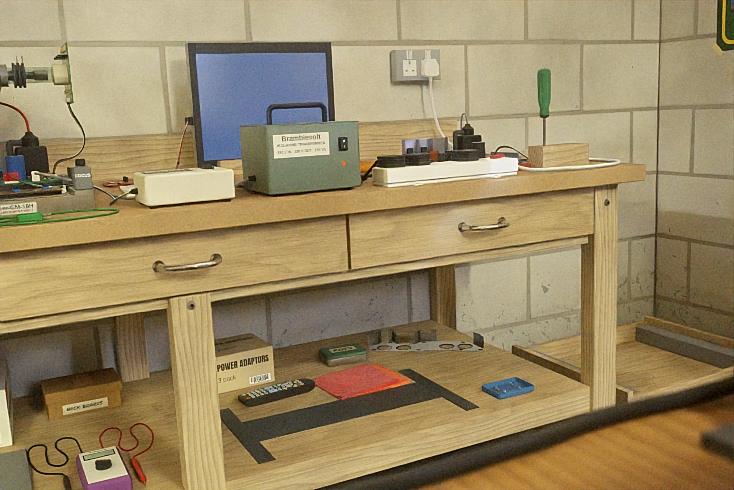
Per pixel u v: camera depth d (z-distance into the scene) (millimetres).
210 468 1349
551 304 2588
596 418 227
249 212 1276
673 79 2617
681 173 2636
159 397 1807
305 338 2188
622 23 2562
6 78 1399
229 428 1606
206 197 1293
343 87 2137
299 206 1315
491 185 1491
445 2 2246
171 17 1902
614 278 1727
